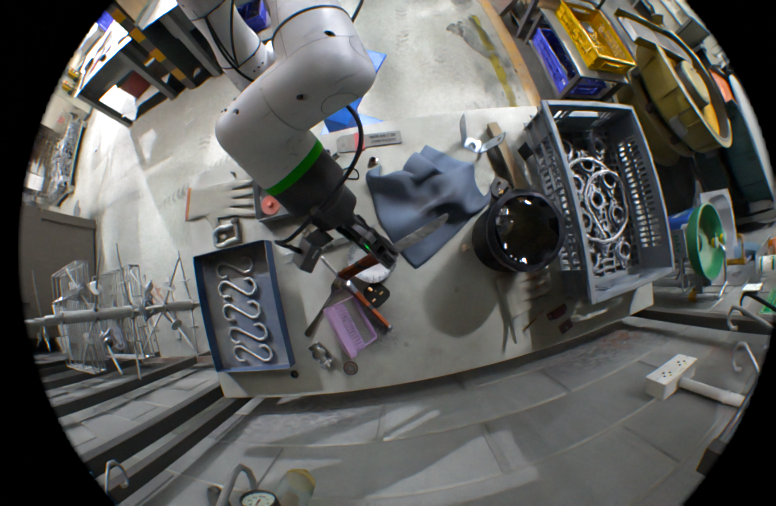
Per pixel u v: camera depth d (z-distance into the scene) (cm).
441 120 77.1
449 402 70.8
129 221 162.3
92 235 156.7
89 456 17.1
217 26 46.1
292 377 72.6
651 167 60.9
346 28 30.2
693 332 52.4
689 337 51.4
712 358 35.0
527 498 28.9
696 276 72.0
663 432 26.9
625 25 99.9
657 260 65.5
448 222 74.8
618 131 71.0
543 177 73.2
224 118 34.9
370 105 165.1
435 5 170.2
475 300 74.6
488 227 56.7
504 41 167.7
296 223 75.7
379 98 165.3
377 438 58.8
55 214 102.8
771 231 68.8
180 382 109.5
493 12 169.5
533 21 153.7
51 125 105.8
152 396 84.6
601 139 76.6
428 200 74.0
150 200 163.0
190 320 158.5
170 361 135.2
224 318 73.3
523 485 32.3
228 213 75.2
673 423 27.1
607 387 51.6
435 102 165.1
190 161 164.1
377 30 168.6
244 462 47.6
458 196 69.3
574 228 62.6
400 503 34.6
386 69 166.5
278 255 75.3
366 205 75.9
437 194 72.5
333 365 73.7
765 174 64.3
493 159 76.5
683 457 17.6
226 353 73.7
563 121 71.2
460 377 86.9
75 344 70.7
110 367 102.3
